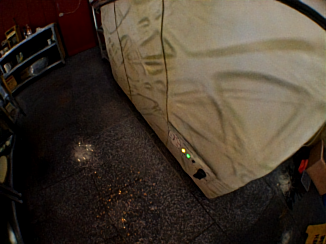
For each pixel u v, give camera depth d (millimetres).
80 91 1102
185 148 451
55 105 994
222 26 154
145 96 595
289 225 297
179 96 360
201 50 220
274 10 68
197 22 187
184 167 564
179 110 394
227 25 146
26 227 313
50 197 495
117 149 716
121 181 598
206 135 327
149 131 794
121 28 474
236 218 441
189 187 574
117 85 1123
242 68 163
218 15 145
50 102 1032
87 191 552
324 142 409
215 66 209
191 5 172
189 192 558
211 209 493
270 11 74
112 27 576
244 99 190
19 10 622
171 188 576
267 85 140
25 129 811
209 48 203
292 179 491
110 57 877
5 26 590
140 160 674
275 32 89
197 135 374
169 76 355
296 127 112
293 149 124
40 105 1017
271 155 169
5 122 532
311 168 434
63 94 1097
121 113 895
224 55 181
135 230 444
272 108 146
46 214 422
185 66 280
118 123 838
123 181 599
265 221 384
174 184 588
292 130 120
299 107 100
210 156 354
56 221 413
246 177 247
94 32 1968
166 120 511
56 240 337
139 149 716
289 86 105
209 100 270
